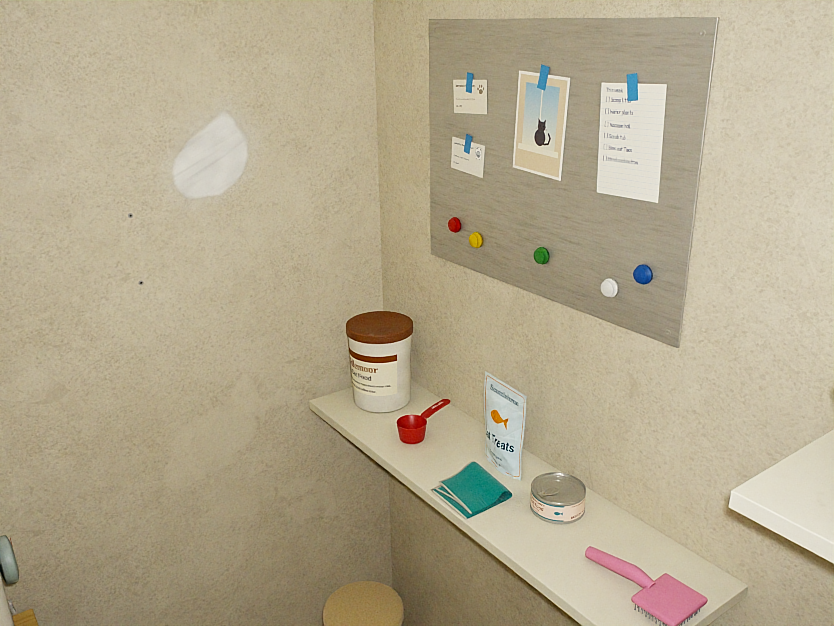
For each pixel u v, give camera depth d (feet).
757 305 3.044
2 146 3.747
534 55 3.692
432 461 4.368
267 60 4.411
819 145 2.706
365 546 6.028
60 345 4.188
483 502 3.959
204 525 5.081
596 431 3.955
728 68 2.917
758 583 3.345
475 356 4.667
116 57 3.933
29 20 3.660
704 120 3.033
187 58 4.144
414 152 4.701
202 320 4.643
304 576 5.739
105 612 4.832
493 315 4.432
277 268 4.844
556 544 3.670
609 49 3.327
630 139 3.338
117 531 4.717
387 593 5.325
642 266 3.423
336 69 4.685
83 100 3.901
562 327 3.985
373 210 5.148
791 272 2.898
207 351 4.723
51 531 4.466
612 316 3.665
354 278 5.218
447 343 4.881
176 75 4.136
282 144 4.618
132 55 3.976
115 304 4.301
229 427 4.975
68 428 4.348
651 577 3.447
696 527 3.558
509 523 3.827
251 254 4.709
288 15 4.407
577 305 3.839
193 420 4.805
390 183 4.997
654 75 3.173
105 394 4.419
